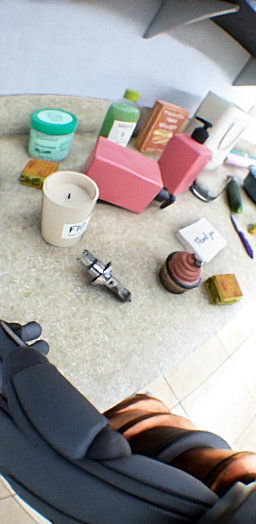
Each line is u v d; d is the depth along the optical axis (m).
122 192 0.361
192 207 0.501
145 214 0.417
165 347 0.290
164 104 0.442
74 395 0.056
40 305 0.253
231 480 0.247
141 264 0.349
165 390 1.124
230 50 0.415
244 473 0.260
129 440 0.516
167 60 0.410
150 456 0.389
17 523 0.395
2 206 0.299
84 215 0.266
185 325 0.322
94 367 0.240
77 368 0.232
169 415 0.603
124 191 0.360
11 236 0.282
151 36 0.310
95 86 0.412
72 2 0.188
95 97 0.438
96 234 0.345
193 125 0.530
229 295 0.350
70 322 0.258
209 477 0.263
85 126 0.493
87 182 0.283
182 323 0.322
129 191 0.360
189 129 0.544
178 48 0.381
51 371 0.062
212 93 0.443
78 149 0.453
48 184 0.260
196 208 0.506
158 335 0.296
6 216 0.294
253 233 0.560
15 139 0.394
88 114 0.463
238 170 0.839
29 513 0.468
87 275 0.301
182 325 0.320
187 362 1.272
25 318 0.236
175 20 0.249
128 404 0.785
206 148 0.419
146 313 0.307
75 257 0.308
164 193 0.399
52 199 0.236
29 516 0.455
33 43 0.243
